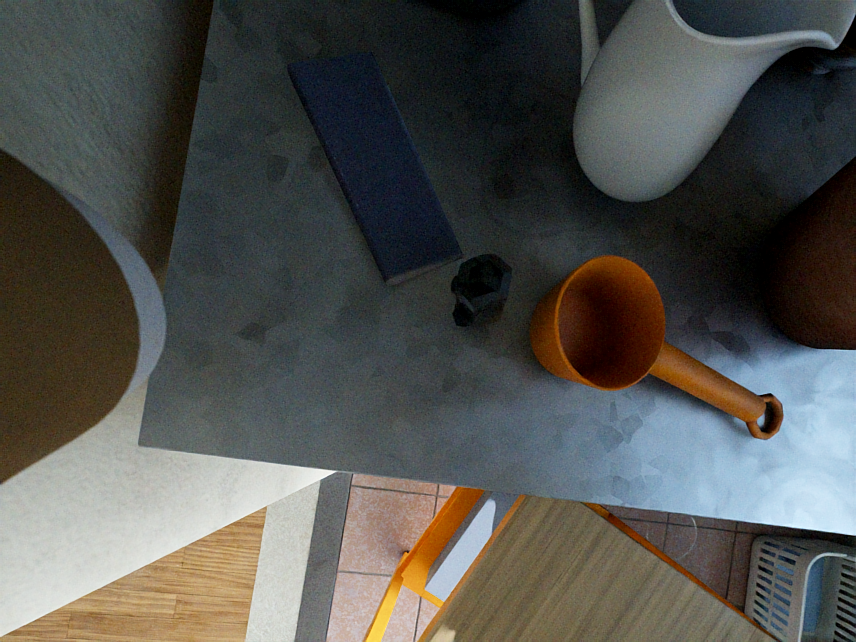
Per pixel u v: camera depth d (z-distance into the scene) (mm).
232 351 174
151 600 935
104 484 214
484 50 190
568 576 339
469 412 190
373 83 179
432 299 187
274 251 177
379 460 184
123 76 190
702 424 208
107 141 187
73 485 197
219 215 173
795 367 216
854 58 187
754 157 211
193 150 172
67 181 172
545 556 336
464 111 189
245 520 964
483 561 332
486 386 191
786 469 215
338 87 174
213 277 173
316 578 985
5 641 892
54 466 186
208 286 173
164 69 211
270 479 402
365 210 174
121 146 194
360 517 1004
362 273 182
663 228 204
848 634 1122
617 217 200
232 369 174
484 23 190
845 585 1186
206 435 173
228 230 174
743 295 211
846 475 221
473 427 190
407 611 1023
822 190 174
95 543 214
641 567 349
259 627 970
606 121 152
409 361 186
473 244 190
